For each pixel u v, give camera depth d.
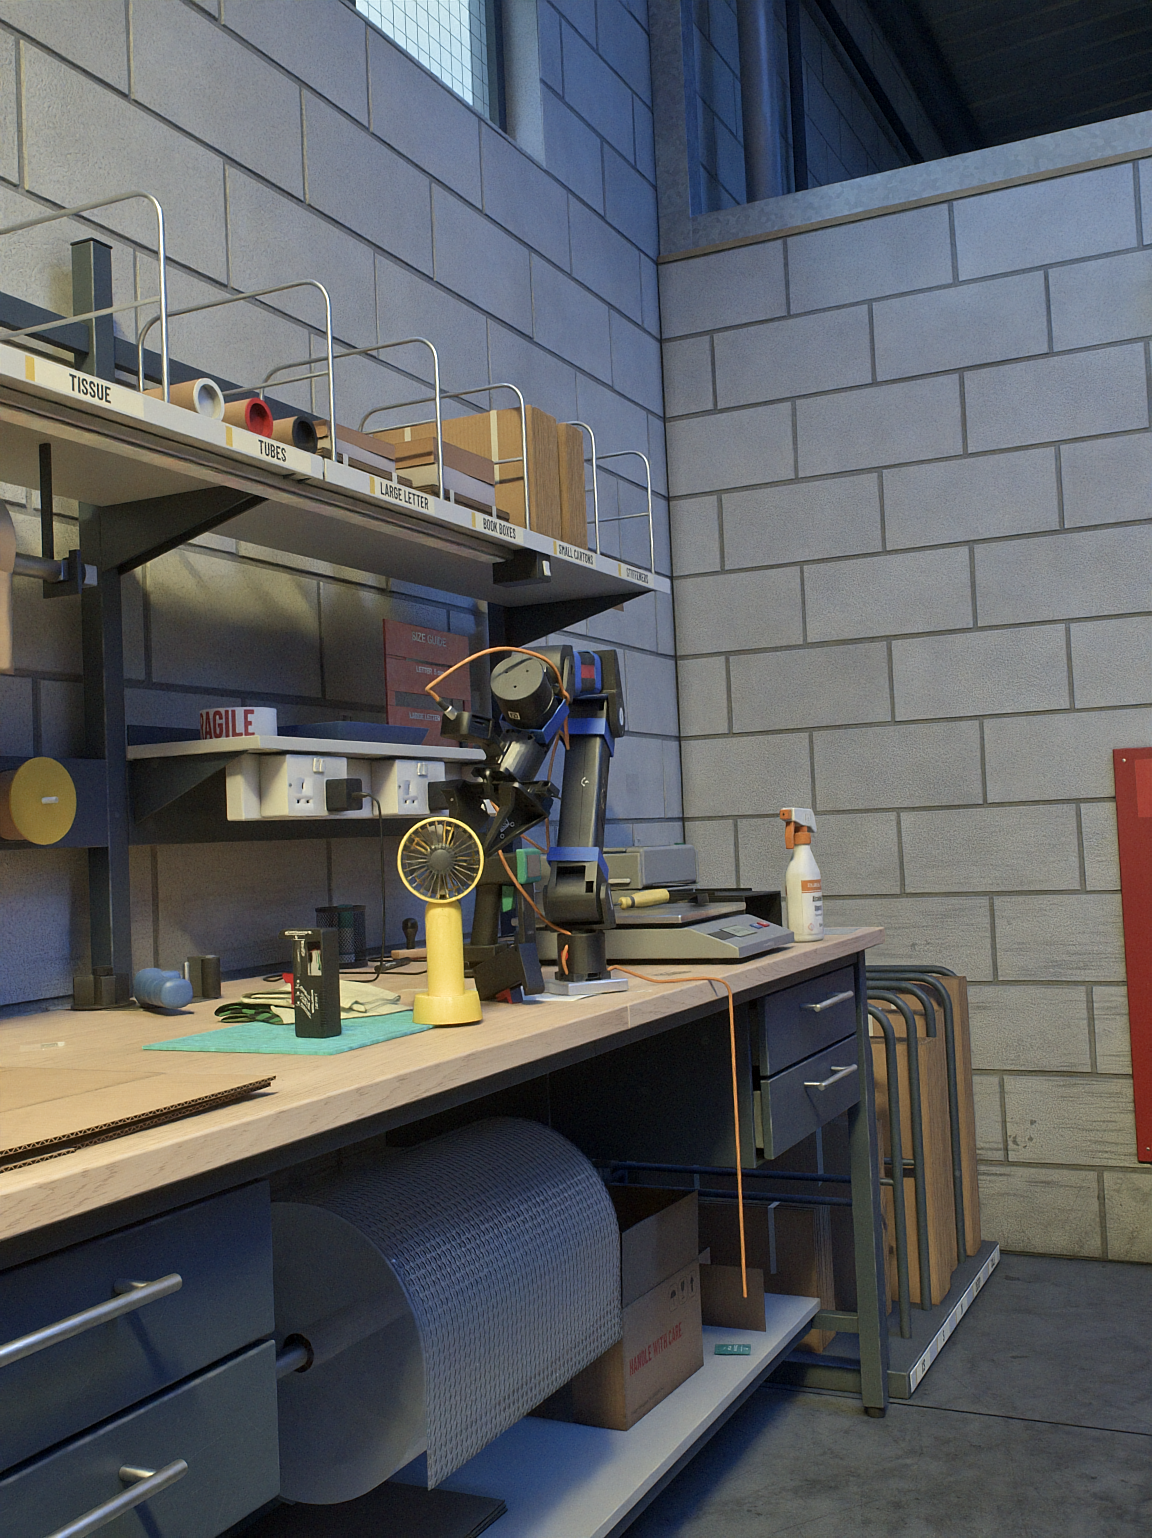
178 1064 1.413
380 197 2.947
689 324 4.220
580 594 3.047
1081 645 3.743
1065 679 3.758
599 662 1.958
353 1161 2.668
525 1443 2.236
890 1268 3.300
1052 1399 2.831
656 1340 2.372
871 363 3.996
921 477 3.927
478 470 2.442
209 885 2.365
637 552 4.013
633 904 2.412
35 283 2.106
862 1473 2.546
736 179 4.965
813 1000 2.546
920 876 3.902
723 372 4.172
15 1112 1.099
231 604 2.454
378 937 2.784
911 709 3.923
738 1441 2.701
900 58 7.342
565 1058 1.695
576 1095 2.446
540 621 3.140
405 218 3.029
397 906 2.848
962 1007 3.649
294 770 2.091
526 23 3.670
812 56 5.925
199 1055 1.468
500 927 3.209
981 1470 2.538
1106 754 3.711
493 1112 2.512
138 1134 1.070
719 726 4.152
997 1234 3.795
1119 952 3.687
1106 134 3.766
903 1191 3.073
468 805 1.712
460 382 3.196
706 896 2.463
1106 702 3.714
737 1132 1.988
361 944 2.478
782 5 5.582
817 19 6.027
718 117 4.851
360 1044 1.472
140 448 1.724
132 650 2.238
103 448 1.709
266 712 2.139
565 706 1.718
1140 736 3.677
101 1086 1.205
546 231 3.623
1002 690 3.824
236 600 2.467
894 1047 3.083
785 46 5.589
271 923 2.499
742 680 4.126
